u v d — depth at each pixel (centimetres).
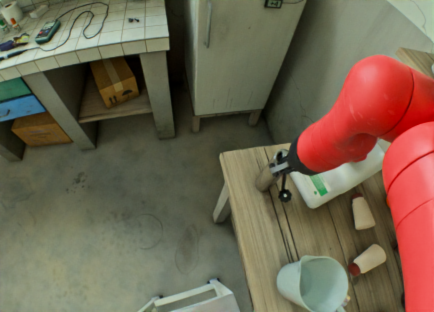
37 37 76.1
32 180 134.1
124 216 129.3
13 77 76.6
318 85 99.5
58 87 99.1
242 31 88.6
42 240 116.2
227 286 114.3
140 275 113.8
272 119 158.4
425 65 35.4
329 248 55.8
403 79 12.6
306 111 113.9
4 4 86.3
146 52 86.3
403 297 47.2
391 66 12.9
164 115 133.2
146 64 96.4
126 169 144.1
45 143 145.0
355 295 49.5
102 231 123.6
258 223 58.4
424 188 8.2
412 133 10.2
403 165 10.1
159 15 90.0
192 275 116.2
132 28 83.9
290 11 81.7
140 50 84.7
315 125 27.6
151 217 130.4
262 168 66.4
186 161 150.0
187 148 154.9
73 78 118.3
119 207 131.6
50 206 127.1
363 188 65.3
